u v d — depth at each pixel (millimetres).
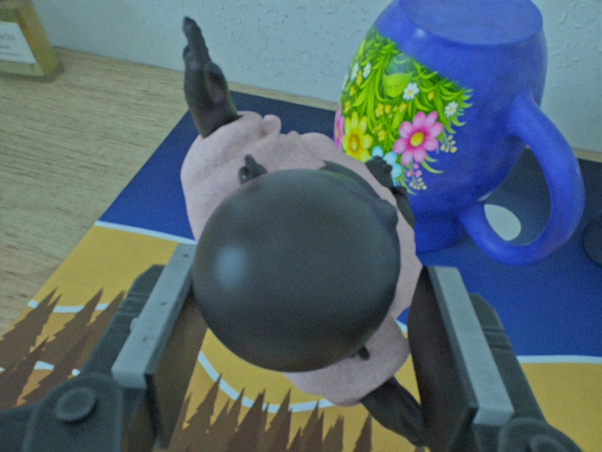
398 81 180
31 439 56
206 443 185
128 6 353
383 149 197
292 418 192
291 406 195
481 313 87
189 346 87
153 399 70
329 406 195
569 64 281
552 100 301
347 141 216
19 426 62
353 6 296
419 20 174
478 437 65
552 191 177
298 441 186
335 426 190
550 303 230
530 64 173
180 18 346
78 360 208
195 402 196
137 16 357
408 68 176
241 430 189
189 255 91
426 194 205
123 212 269
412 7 181
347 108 210
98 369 71
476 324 79
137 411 65
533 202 278
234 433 188
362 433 188
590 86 287
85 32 387
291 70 348
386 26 185
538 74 178
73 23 384
